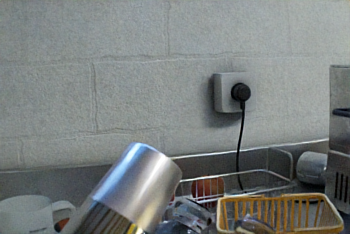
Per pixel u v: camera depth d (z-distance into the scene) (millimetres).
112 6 805
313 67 959
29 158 794
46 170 786
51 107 796
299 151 949
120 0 808
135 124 850
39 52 775
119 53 822
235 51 894
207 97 888
